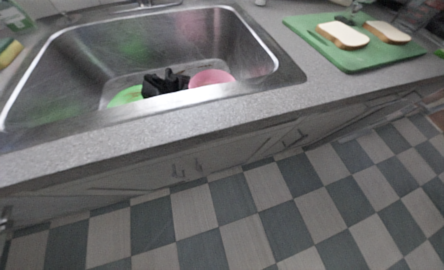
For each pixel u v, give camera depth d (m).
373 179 1.024
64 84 0.329
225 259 0.788
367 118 0.639
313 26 0.335
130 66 0.490
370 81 0.252
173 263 0.773
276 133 0.436
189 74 0.520
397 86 0.256
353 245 0.820
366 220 0.887
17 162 0.163
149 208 0.909
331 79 0.250
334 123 0.623
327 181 1.015
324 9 0.429
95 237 0.818
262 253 0.804
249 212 0.911
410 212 0.908
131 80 0.501
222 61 0.562
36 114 0.251
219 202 0.938
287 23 0.343
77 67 0.384
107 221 0.864
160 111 0.201
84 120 0.193
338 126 0.728
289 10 0.408
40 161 0.164
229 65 0.532
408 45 0.319
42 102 0.267
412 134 1.238
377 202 0.943
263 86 0.230
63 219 0.857
